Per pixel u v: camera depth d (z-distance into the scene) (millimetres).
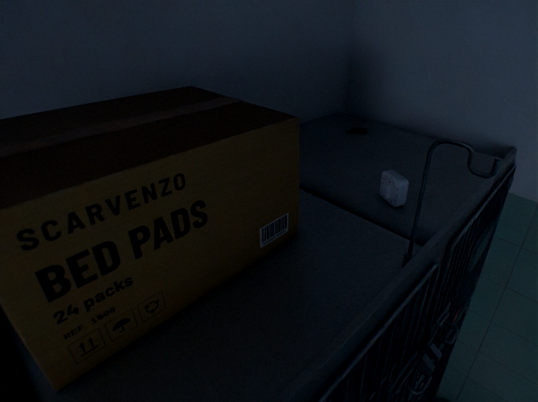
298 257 608
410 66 1260
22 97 626
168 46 822
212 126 496
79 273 344
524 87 1043
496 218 1153
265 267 579
